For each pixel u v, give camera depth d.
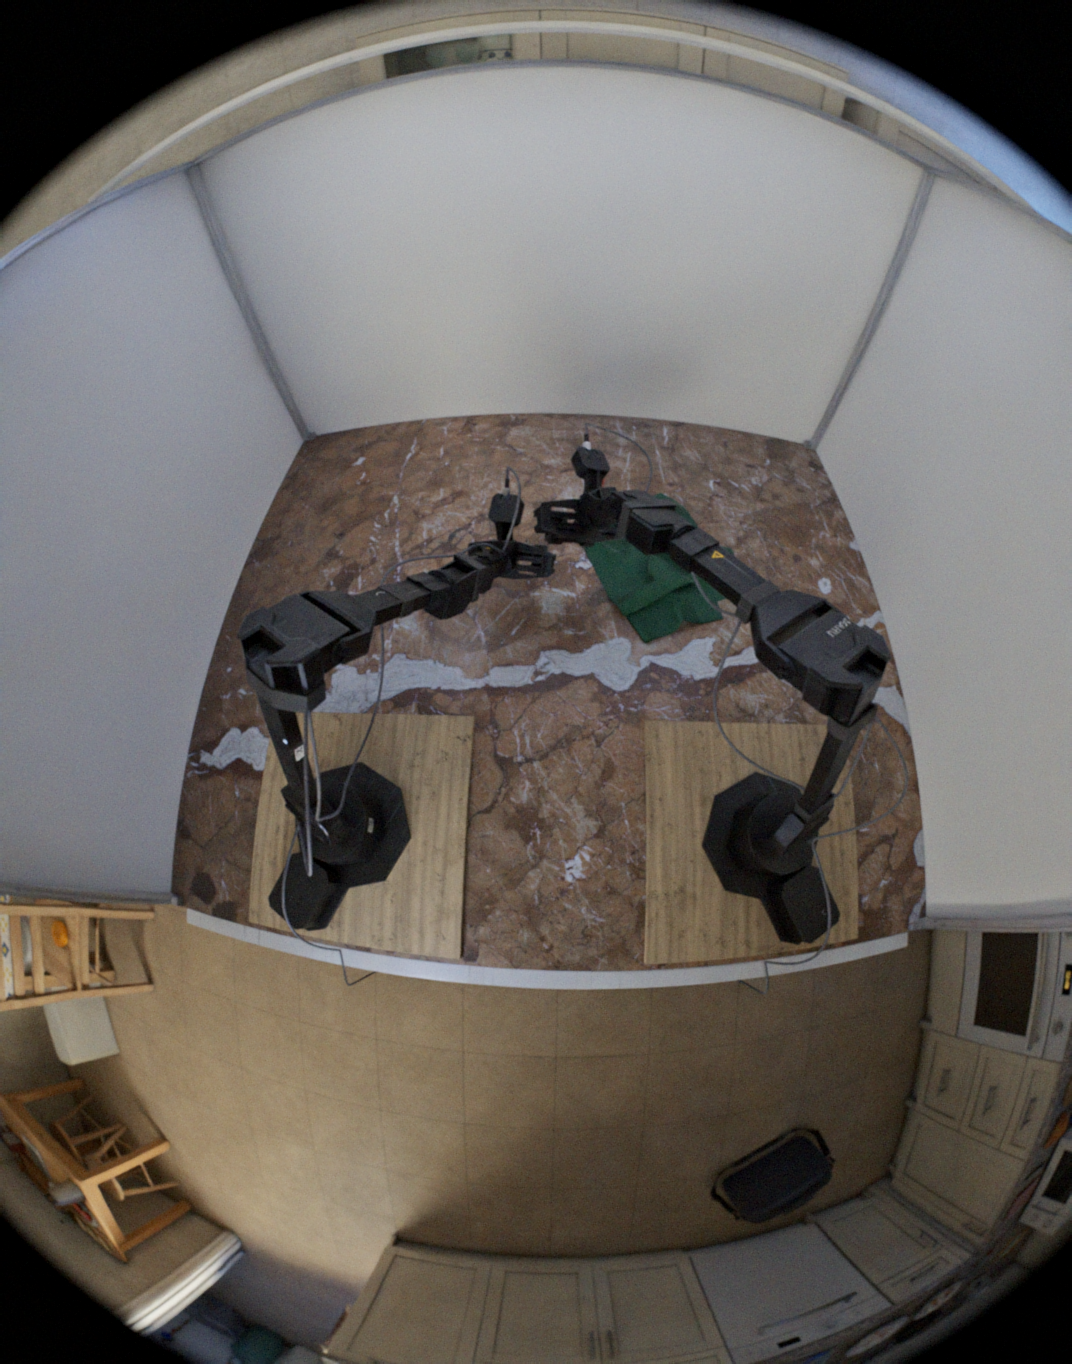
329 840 0.546
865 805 0.701
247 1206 0.907
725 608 0.831
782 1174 0.919
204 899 0.655
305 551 0.898
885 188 0.235
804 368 0.786
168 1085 1.123
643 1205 1.040
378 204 0.439
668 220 0.493
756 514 0.916
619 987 0.623
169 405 0.522
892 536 0.759
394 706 0.773
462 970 0.635
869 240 0.387
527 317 0.759
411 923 0.646
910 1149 0.871
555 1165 1.132
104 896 0.469
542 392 0.972
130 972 1.307
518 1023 1.342
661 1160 1.124
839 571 0.868
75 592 0.428
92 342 0.271
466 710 0.769
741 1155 1.102
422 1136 1.171
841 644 0.353
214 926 0.642
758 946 0.623
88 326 0.242
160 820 0.653
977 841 0.525
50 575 0.368
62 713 0.424
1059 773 0.359
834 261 0.478
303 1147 1.105
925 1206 0.555
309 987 1.365
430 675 0.791
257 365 0.738
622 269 0.626
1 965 0.514
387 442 1.015
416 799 0.710
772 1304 0.407
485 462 0.971
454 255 0.593
